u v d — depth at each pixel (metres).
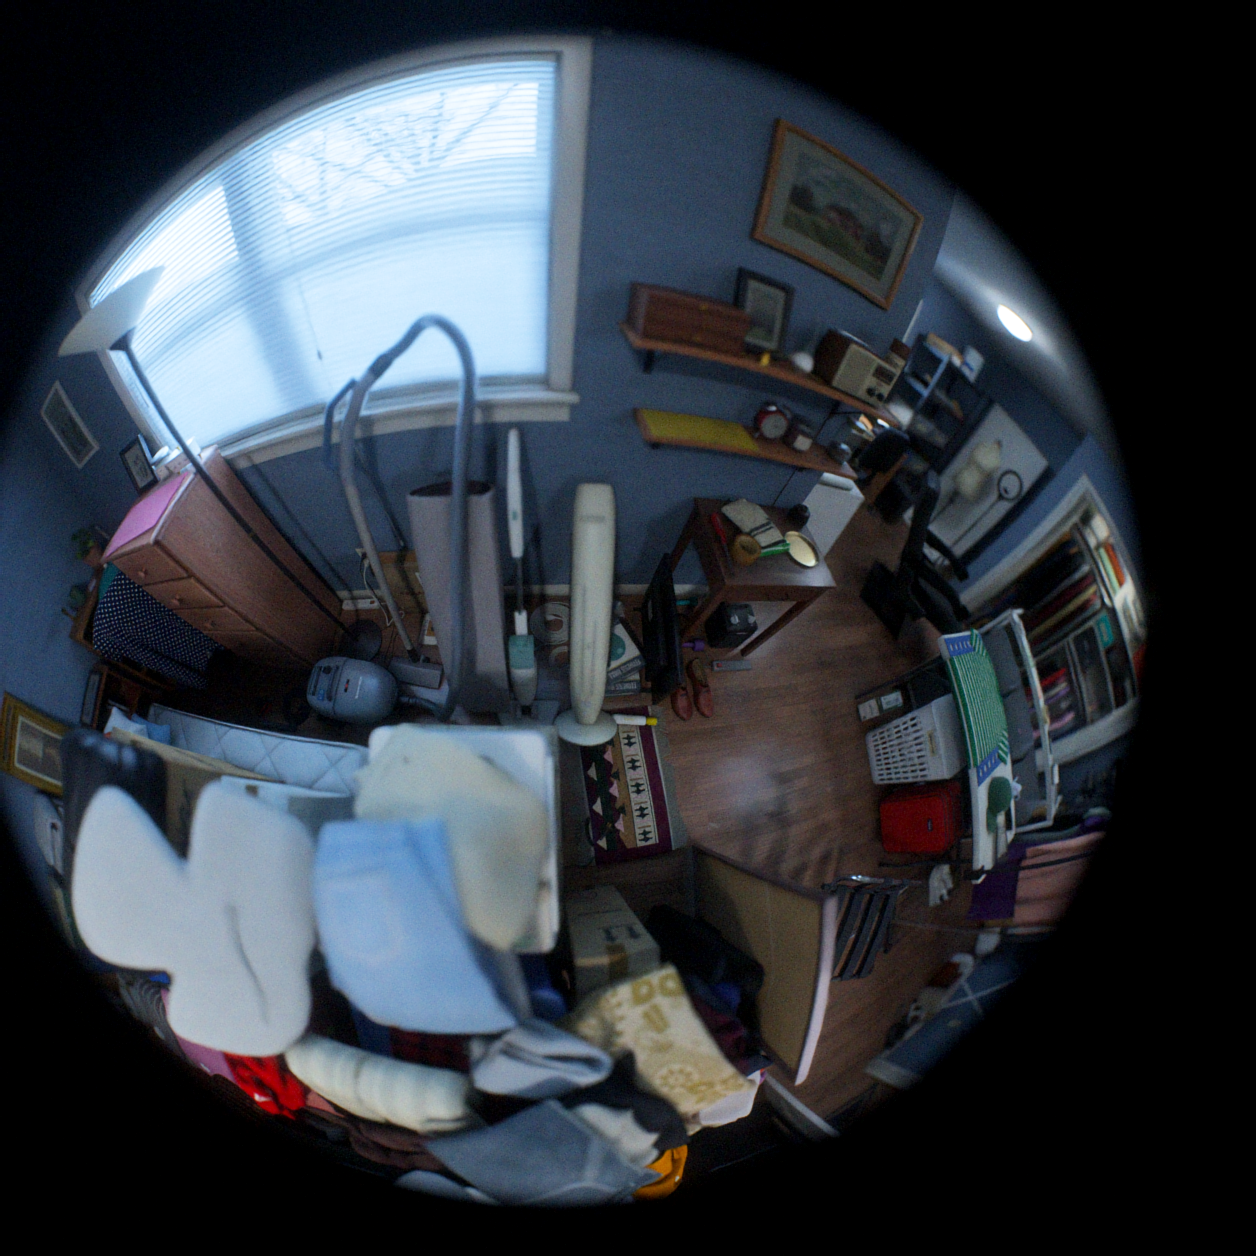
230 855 0.310
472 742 0.747
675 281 0.523
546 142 0.239
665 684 1.318
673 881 1.132
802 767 1.353
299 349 0.579
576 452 1.017
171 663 0.932
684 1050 0.258
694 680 1.532
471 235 0.429
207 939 0.182
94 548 0.650
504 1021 0.291
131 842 0.160
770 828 1.220
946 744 0.833
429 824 0.478
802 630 1.730
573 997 0.544
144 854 0.172
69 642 0.537
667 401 0.841
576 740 1.264
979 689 0.757
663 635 1.354
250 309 0.427
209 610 0.874
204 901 0.223
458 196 0.333
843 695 1.532
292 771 0.786
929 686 1.306
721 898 0.881
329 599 1.568
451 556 0.874
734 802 1.294
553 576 1.649
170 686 1.292
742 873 0.781
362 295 0.509
